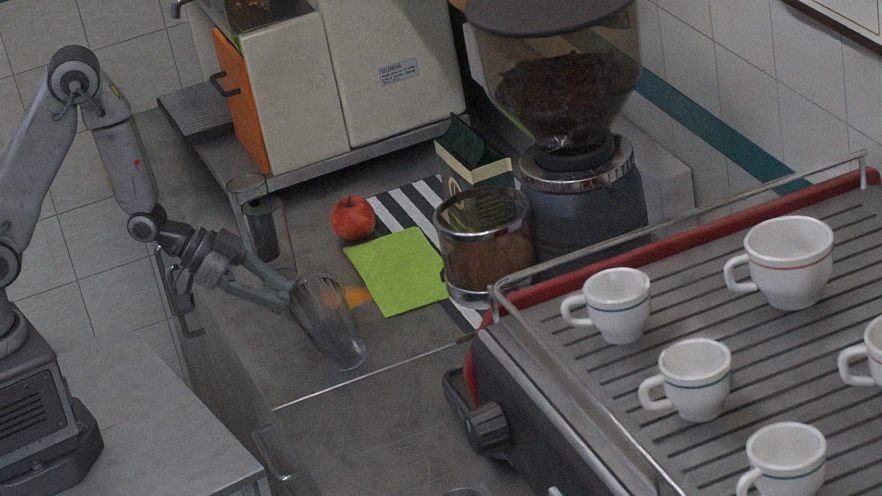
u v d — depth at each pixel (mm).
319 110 3046
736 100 2245
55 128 2482
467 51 3039
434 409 2462
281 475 2647
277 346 2676
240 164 3134
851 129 1993
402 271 2799
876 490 1448
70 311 3635
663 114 2477
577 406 1625
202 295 2853
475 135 2554
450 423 2427
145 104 3516
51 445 2638
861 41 1878
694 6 2271
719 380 1537
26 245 2553
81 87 2450
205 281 2579
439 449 2380
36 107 2465
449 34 3077
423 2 3035
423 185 3041
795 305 1687
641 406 1603
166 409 2804
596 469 1551
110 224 3591
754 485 1480
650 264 1811
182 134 3276
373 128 3096
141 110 3518
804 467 1404
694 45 2309
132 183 2542
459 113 3149
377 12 3012
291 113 3029
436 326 2647
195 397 2819
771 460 1464
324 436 2453
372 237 2917
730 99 2261
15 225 2534
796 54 2057
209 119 3269
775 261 1653
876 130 1942
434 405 2471
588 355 1688
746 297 1727
